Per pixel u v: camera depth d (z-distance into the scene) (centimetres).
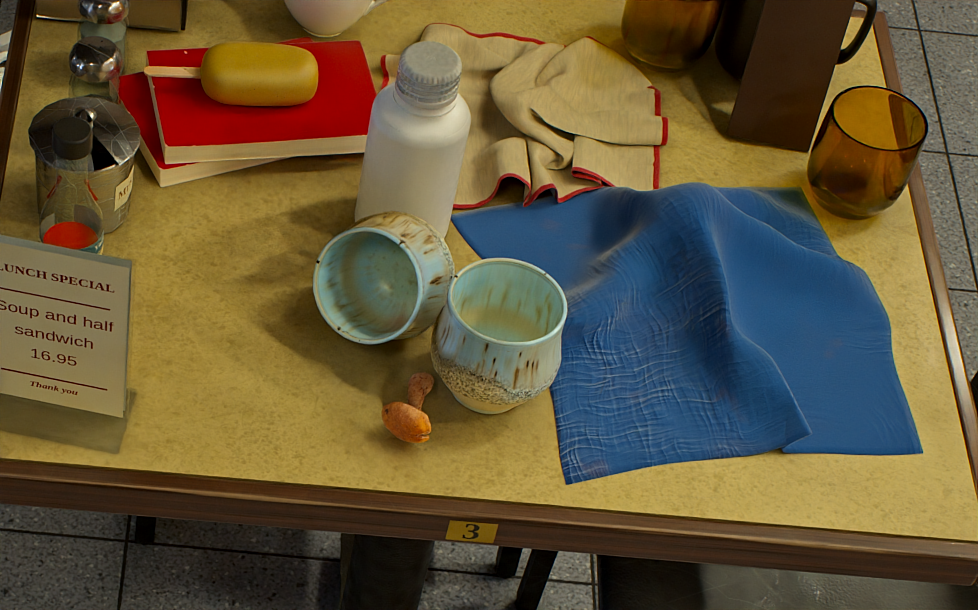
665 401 150.8
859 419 151.2
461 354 143.1
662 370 152.6
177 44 171.6
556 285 144.4
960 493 147.6
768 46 165.8
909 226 164.7
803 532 144.3
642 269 155.4
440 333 144.9
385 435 146.8
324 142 161.4
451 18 176.5
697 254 153.8
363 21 175.3
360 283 153.8
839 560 144.9
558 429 148.3
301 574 231.9
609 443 147.9
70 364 141.5
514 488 144.7
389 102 150.2
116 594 228.2
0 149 162.2
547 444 147.5
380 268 153.9
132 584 229.2
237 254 156.9
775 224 162.1
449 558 234.9
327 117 162.6
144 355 149.8
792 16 164.7
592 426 148.8
